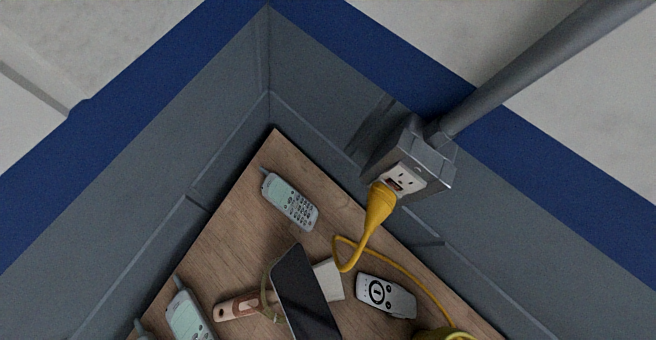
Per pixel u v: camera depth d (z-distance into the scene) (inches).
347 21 9.13
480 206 10.34
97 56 6.03
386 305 15.33
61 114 5.95
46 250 7.55
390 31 8.16
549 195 7.88
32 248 7.08
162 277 17.87
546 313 11.74
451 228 12.80
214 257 16.47
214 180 17.50
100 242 9.66
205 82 10.60
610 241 7.44
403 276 16.70
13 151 5.43
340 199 18.65
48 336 9.68
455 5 6.41
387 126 11.28
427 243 15.90
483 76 7.03
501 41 6.20
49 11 4.79
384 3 7.71
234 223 17.46
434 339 12.68
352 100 11.87
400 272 16.79
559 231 8.46
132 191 9.85
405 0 7.21
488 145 8.28
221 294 15.62
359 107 11.84
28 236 6.76
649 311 7.99
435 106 8.78
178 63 8.58
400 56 8.49
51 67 5.32
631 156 5.84
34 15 4.63
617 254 7.54
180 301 14.58
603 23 4.31
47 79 5.45
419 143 8.87
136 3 6.24
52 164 6.36
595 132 6.03
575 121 6.17
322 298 14.97
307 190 18.78
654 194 5.99
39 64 5.19
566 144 6.64
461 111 7.38
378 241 17.54
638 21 4.54
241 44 11.67
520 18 5.67
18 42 4.68
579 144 6.43
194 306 14.53
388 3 7.62
